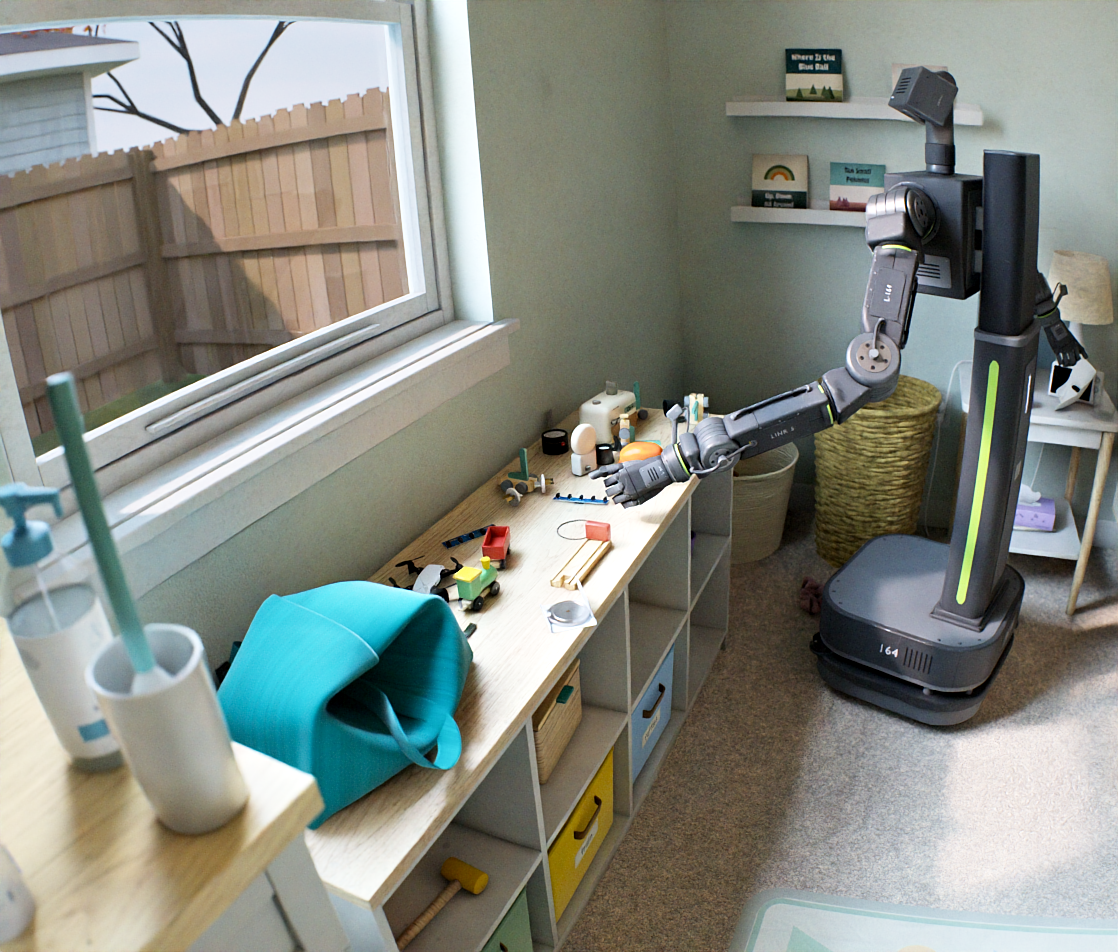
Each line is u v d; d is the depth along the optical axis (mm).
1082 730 1532
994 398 1403
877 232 1302
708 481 1867
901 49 1994
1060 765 1452
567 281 1834
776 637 2053
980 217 1353
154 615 895
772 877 1344
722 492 1862
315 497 1153
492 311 1550
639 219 2208
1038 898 1155
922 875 1279
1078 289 1827
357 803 811
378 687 917
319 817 770
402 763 816
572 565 1232
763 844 1424
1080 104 1806
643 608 1646
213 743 419
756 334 2553
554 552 1298
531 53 1556
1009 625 1610
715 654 1923
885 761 1581
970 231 1358
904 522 2205
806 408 1248
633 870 1403
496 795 1066
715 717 1793
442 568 1241
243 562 1031
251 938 450
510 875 1038
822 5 2041
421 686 925
